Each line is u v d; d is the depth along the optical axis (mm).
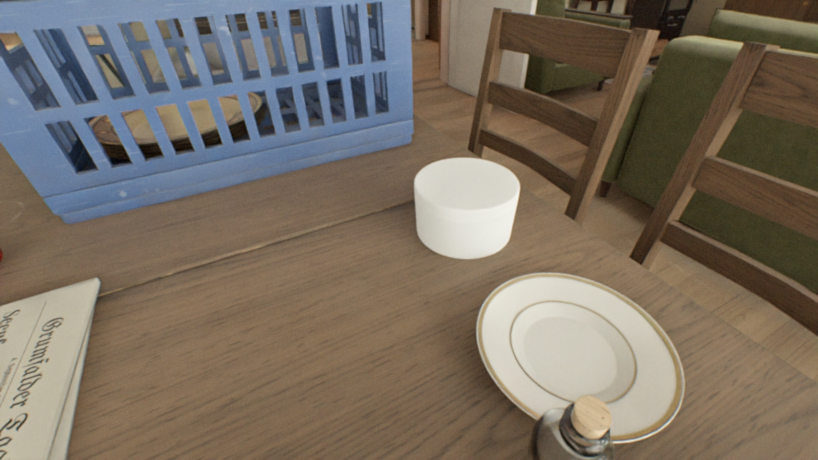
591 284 327
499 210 354
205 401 268
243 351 302
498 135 974
